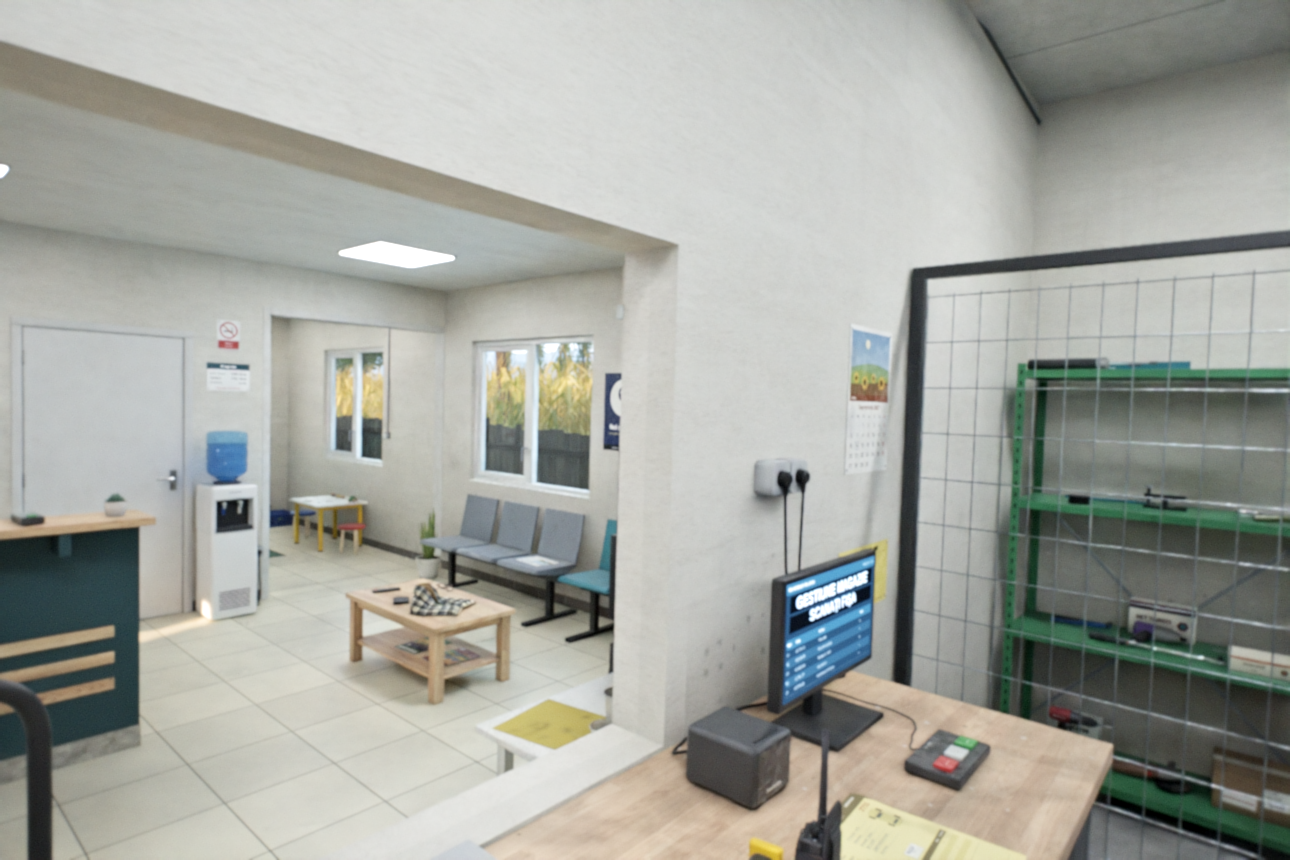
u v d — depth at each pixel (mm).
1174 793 2967
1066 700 3496
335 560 7204
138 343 5066
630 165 1349
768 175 1712
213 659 4456
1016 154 3283
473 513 6404
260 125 883
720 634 1652
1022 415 3198
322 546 7581
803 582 1519
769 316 1746
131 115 862
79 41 727
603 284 5523
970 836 1215
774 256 1750
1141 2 2637
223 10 824
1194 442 3159
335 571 6757
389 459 7632
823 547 2021
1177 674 3208
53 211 4224
